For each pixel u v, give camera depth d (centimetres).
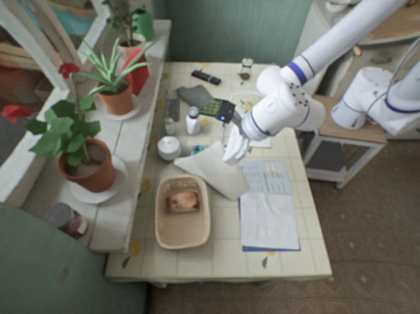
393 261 145.2
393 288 137.2
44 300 45.7
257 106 64.3
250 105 110.9
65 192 68.6
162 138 97.3
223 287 133.2
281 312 126.9
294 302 129.8
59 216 54.0
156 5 137.6
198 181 79.7
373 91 110.8
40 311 45.4
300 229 77.3
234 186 82.2
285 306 128.6
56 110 48.5
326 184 175.0
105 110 86.7
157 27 126.8
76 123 51.5
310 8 166.2
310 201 83.3
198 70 121.8
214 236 74.9
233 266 70.1
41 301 45.1
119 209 66.3
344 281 136.9
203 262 70.4
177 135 98.6
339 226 156.5
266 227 77.0
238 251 72.6
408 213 164.0
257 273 69.2
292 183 87.3
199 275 68.3
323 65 71.6
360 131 130.1
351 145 198.0
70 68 42.8
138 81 91.8
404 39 129.7
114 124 84.7
